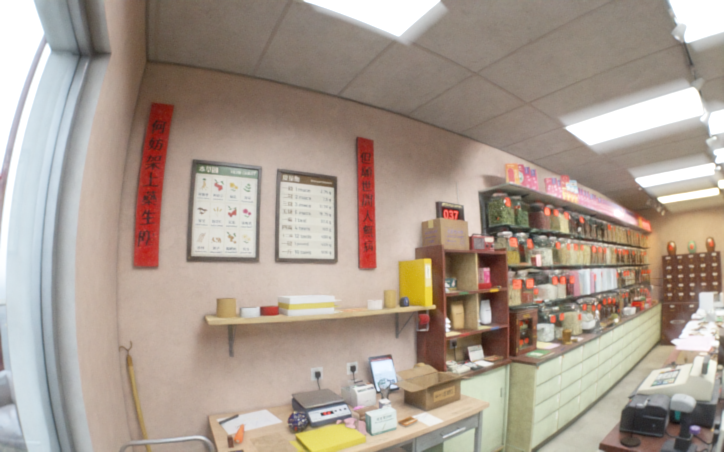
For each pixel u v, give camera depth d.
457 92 2.135
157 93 1.562
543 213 3.061
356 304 2.149
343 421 1.522
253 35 1.485
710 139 1.997
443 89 2.104
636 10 1.092
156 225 1.524
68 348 0.744
